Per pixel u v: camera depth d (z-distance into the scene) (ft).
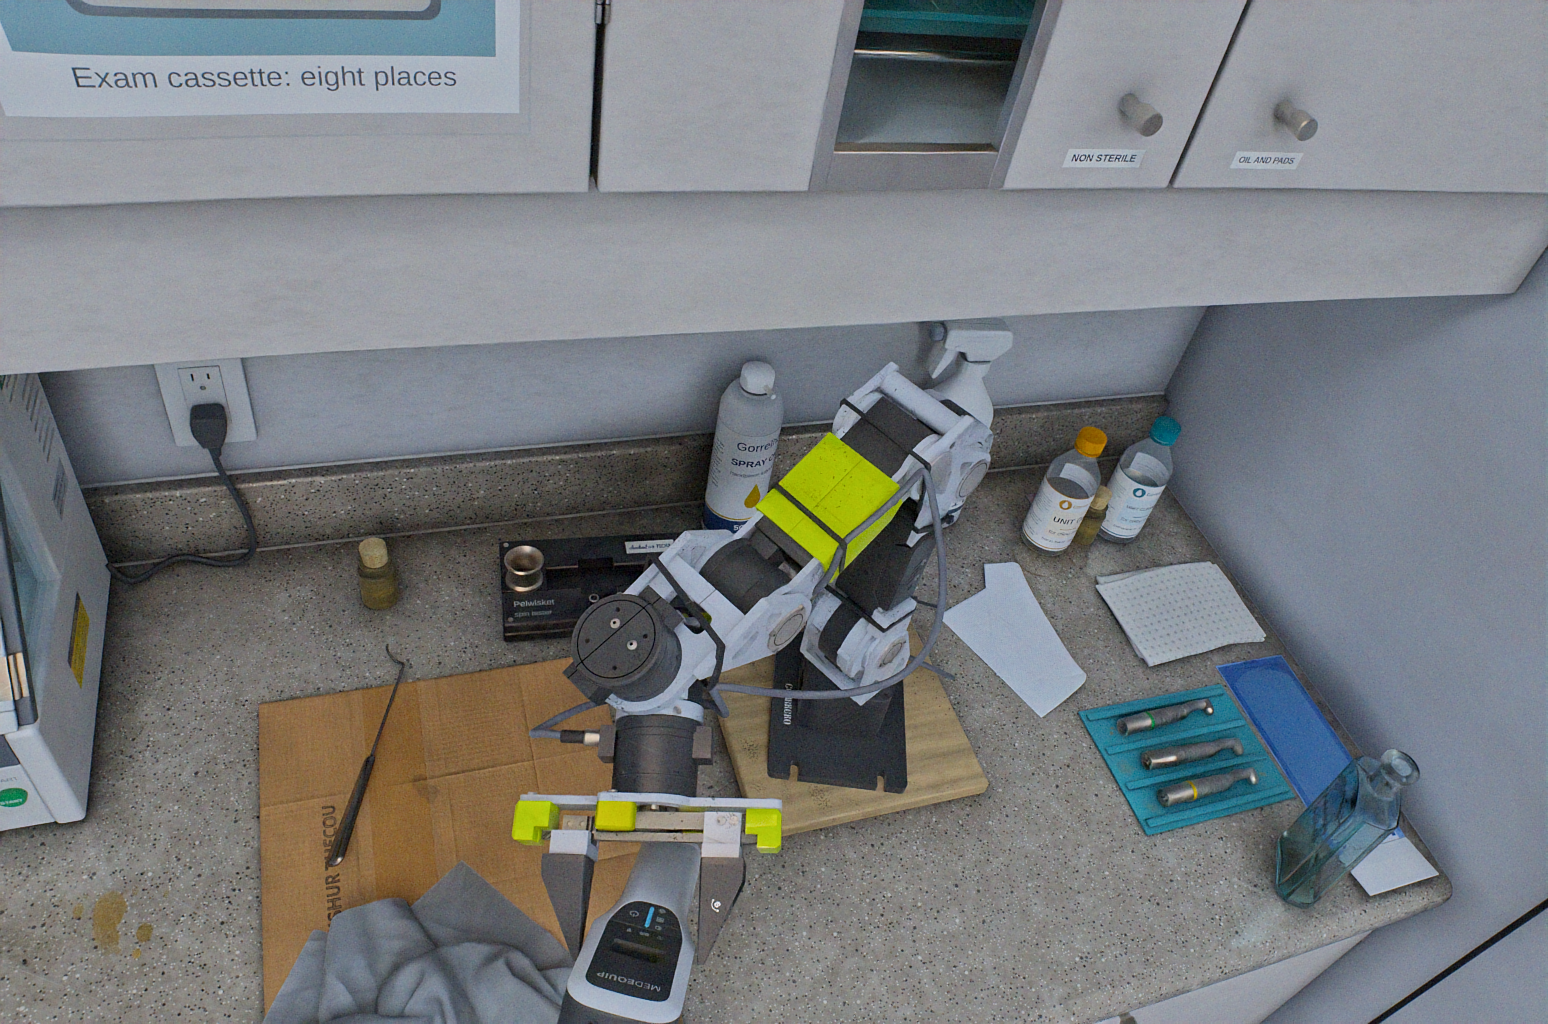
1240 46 2.092
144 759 3.028
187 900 2.784
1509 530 3.190
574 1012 1.930
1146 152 2.211
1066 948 3.118
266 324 1.951
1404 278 2.869
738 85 1.836
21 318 1.793
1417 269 2.859
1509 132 2.494
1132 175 2.243
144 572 3.461
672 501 4.055
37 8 1.432
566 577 3.675
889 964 2.998
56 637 2.789
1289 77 2.183
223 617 3.399
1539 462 3.077
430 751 3.189
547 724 2.369
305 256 1.883
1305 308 3.846
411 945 2.755
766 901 3.063
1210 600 4.171
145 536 3.417
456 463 3.620
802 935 3.013
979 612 3.956
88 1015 2.560
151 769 3.012
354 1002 2.650
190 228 1.781
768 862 3.145
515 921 2.886
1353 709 3.827
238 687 3.240
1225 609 4.151
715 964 2.918
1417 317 3.416
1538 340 3.039
